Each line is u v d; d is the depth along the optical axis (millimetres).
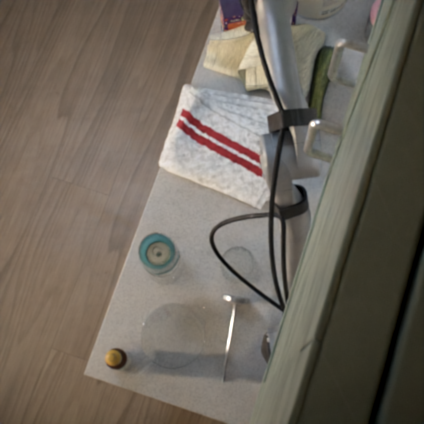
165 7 2548
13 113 2456
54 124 2446
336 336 220
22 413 2226
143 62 2499
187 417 2222
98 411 2227
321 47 1514
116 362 1291
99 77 2486
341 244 228
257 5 1058
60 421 2220
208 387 1363
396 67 241
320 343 221
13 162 2415
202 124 1454
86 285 2318
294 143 1052
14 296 2310
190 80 2483
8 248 2347
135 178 2401
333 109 1494
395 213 229
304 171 1061
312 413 215
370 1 1551
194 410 1354
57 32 2526
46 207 2379
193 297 1403
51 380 2249
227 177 1432
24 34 2525
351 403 216
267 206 1446
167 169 1447
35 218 2370
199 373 1369
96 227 2363
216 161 1435
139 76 2487
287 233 1133
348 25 1538
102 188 2393
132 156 2419
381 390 222
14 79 2485
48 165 2412
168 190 1454
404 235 228
